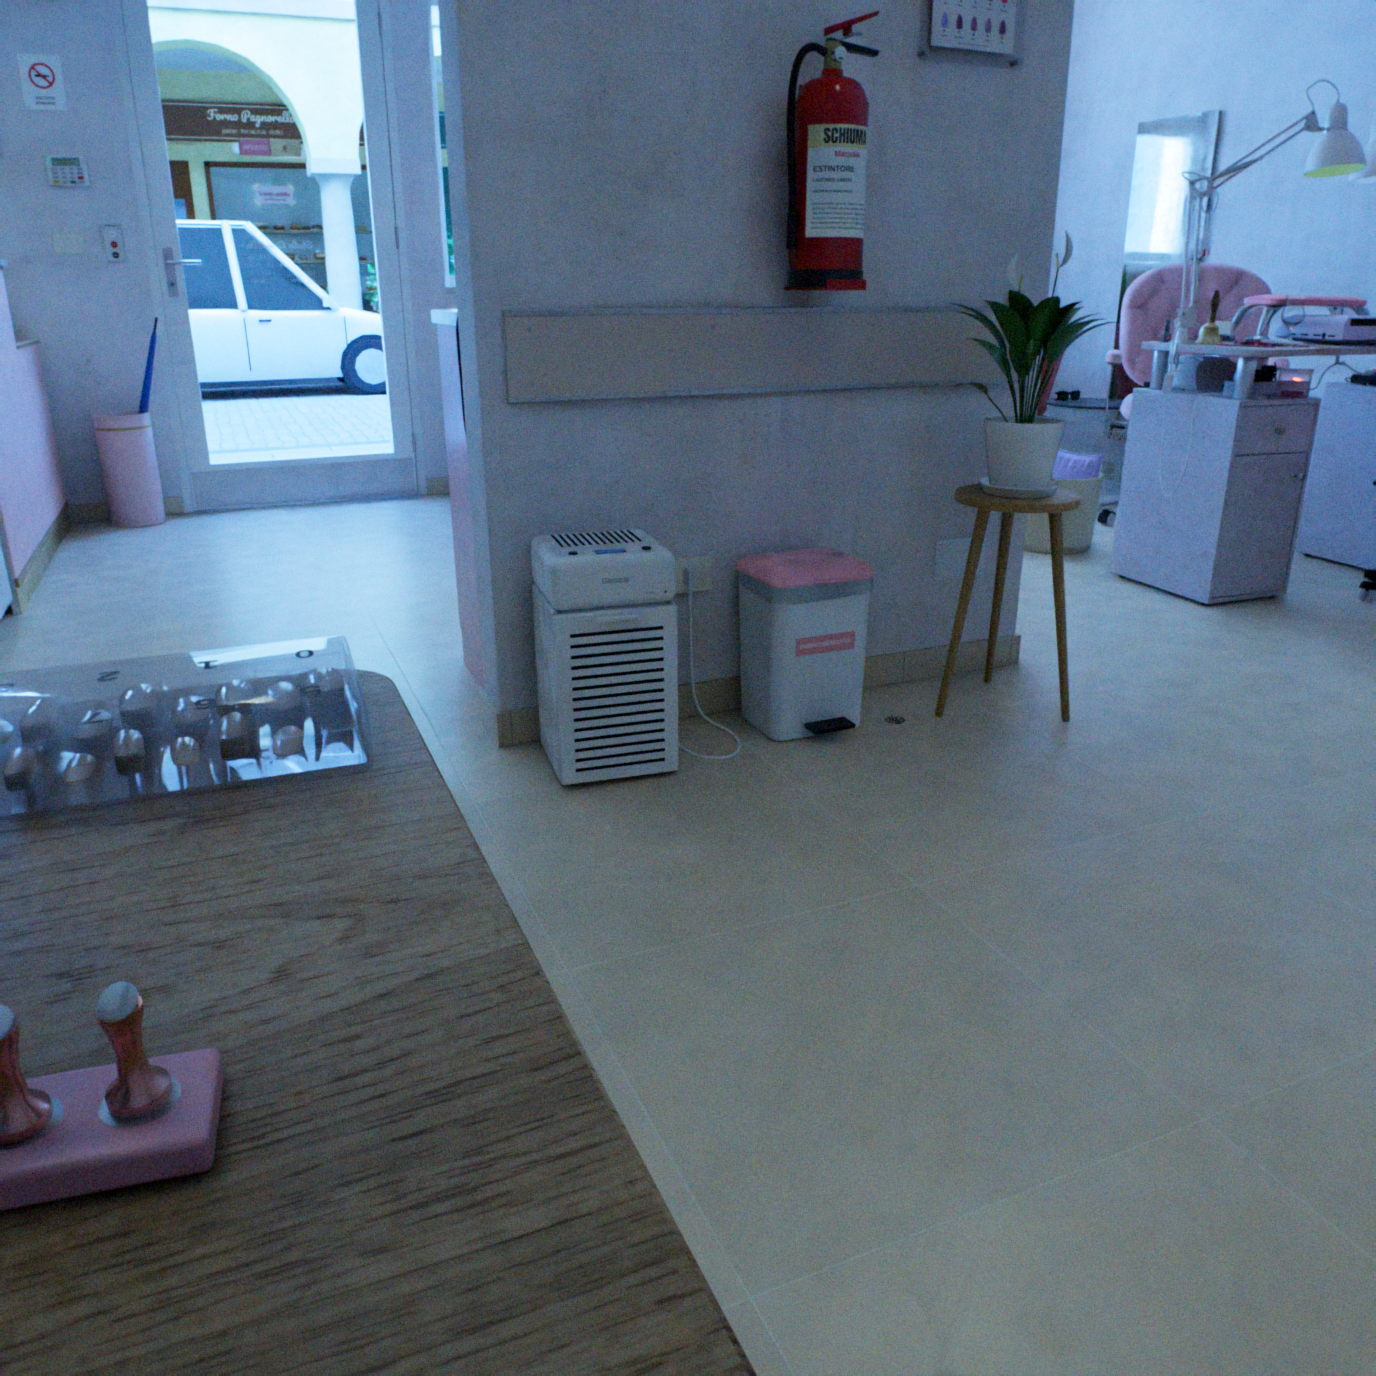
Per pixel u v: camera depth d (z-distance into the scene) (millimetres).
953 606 2711
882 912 1710
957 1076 1350
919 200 2324
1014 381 2554
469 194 1966
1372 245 4185
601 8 1951
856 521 2518
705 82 2067
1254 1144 1233
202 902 303
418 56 4595
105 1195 203
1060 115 2393
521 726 2334
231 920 294
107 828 344
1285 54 4390
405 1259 190
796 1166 1211
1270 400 3160
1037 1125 1268
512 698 2317
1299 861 1852
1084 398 5226
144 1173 204
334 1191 205
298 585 3612
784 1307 1039
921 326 2410
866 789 2130
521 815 2028
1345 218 4269
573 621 2013
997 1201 1161
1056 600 2383
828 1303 1043
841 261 2116
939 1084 1337
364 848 333
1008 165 2381
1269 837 1934
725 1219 1141
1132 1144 1237
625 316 2140
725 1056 1388
